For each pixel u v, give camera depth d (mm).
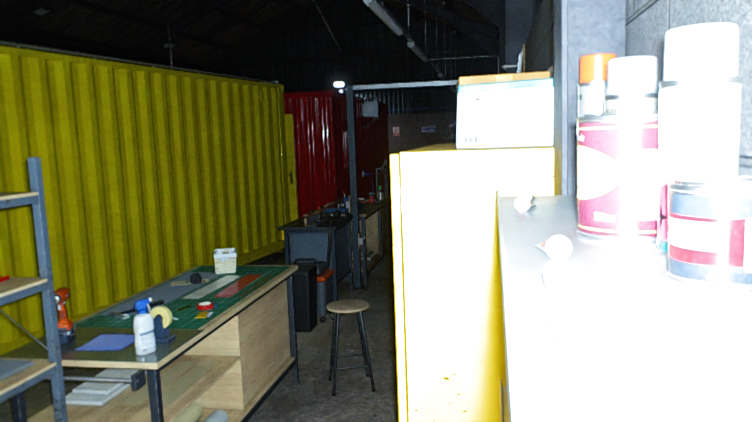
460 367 1391
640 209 624
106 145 6249
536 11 6444
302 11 19398
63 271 5694
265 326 4165
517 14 5502
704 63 515
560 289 431
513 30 5525
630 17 1101
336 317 4643
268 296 4228
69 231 5804
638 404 225
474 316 1370
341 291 7462
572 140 1187
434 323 1388
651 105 735
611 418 229
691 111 522
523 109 1406
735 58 519
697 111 519
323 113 11319
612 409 234
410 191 1359
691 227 446
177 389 3251
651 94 733
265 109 9360
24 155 5288
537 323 385
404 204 1365
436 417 1416
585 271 519
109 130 6259
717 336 350
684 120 526
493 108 1427
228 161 8394
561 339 312
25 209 5308
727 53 514
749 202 425
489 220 1337
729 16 644
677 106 530
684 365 309
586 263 549
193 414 3546
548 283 451
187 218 7481
